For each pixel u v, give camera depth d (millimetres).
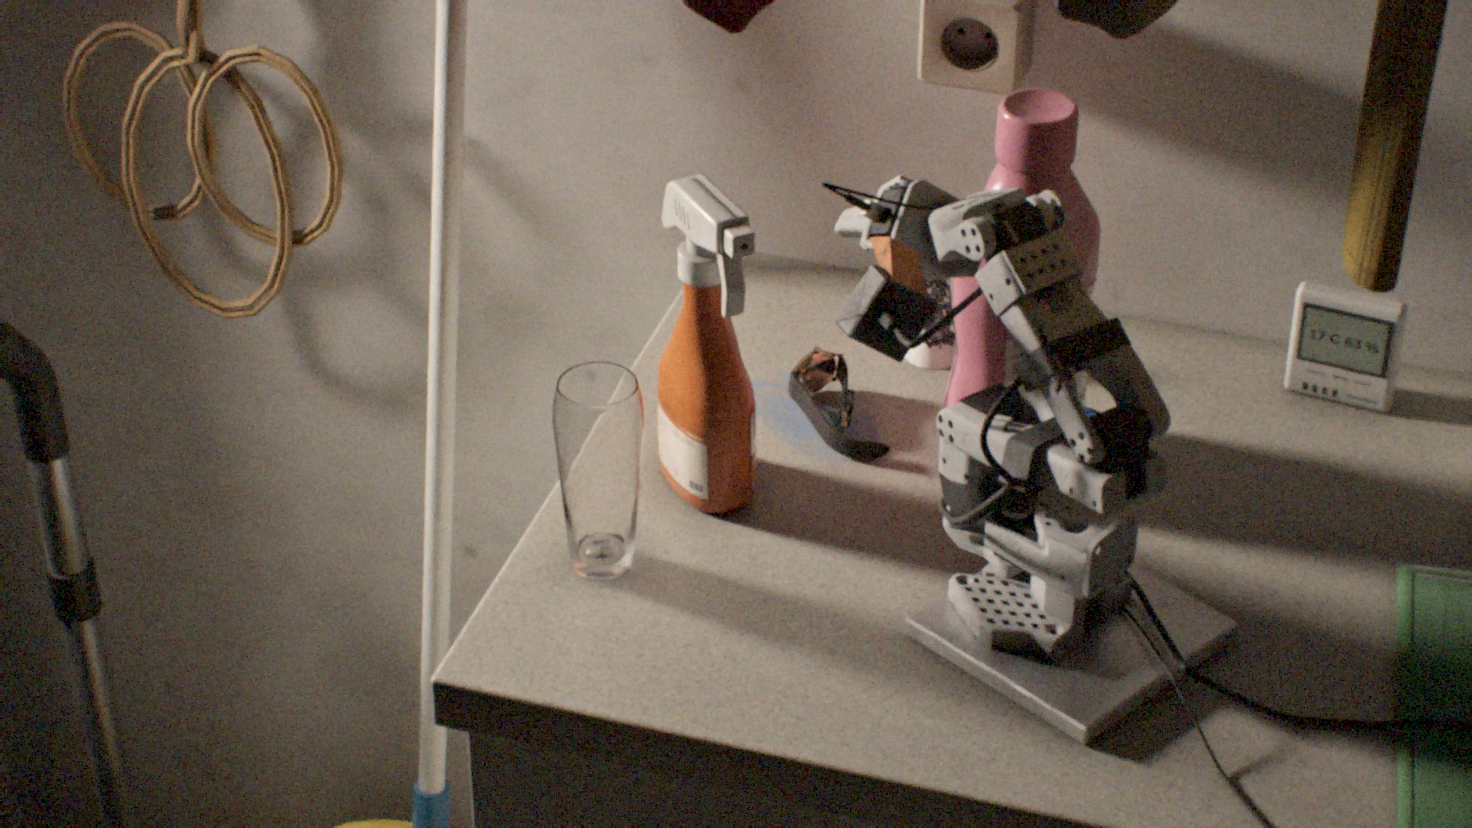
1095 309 1650
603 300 2214
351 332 2311
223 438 2419
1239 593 1801
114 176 2301
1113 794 1645
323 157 2224
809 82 2050
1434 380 2001
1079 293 1650
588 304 2221
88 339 2406
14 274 2392
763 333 2048
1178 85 1960
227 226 2292
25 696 2678
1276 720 1700
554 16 2087
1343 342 1946
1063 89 1989
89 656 2481
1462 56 1883
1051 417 1693
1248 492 1890
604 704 1710
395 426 2351
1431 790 1640
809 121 2068
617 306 2213
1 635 2642
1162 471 1645
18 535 2562
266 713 2587
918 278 1682
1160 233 2027
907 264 1684
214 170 2221
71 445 2480
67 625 2463
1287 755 1674
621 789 1763
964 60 1965
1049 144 1766
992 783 1653
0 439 2503
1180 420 1959
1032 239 1645
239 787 2653
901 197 1709
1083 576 1701
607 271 2198
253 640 2541
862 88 2039
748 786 1693
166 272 2290
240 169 2256
